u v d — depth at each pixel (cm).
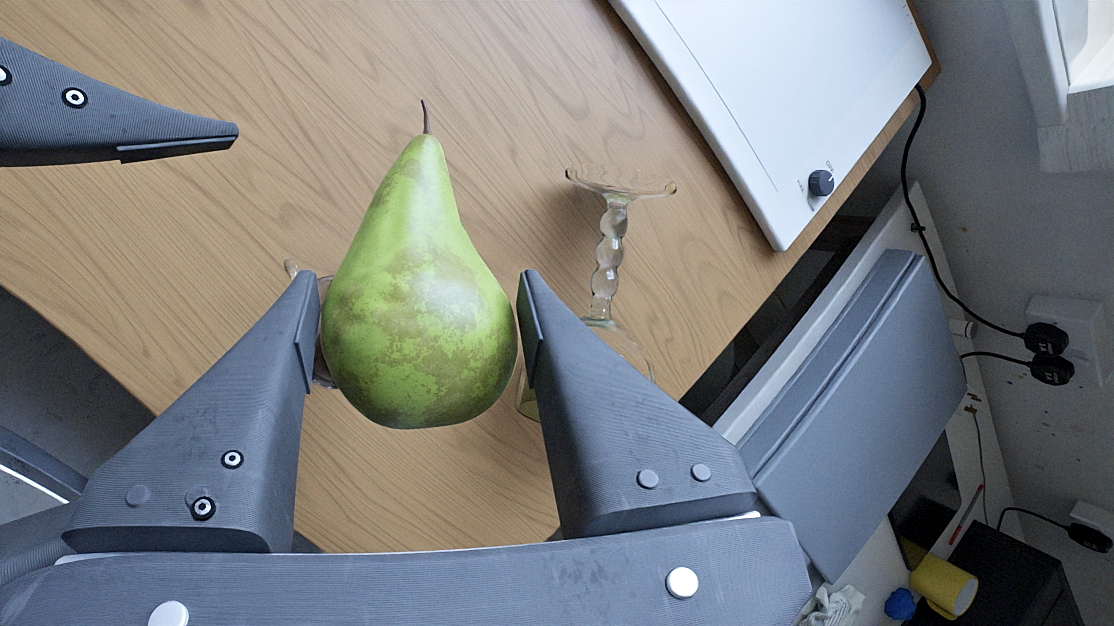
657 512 10.8
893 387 62.1
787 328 73.6
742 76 40.0
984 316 78.5
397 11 31.4
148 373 28.8
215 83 27.9
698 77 38.6
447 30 32.8
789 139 42.8
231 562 7.8
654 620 8.4
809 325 63.8
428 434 36.6
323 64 30.3
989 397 90.9
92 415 68.3
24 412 64.6
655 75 39.0
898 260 63.5
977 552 89.4
